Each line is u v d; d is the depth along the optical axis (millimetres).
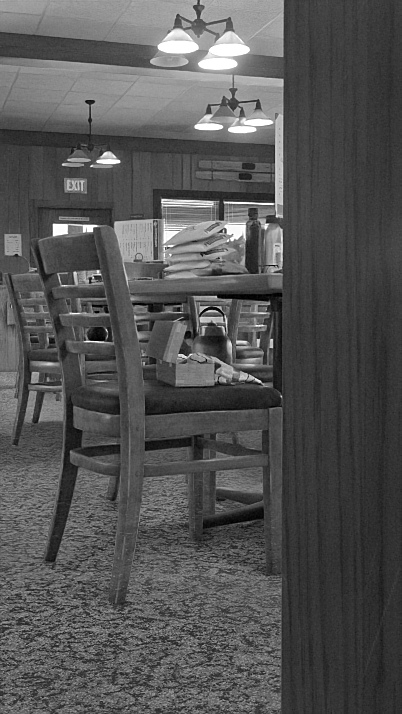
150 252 4916
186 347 3083
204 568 2298
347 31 219
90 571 2273
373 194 208
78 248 2029
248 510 2741
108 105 10460
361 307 214
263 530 2695
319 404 238
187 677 1614
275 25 7541
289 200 254
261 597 2065
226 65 6249
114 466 2082
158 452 4188
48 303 2309
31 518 2857
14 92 9832
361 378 215
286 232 257
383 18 202
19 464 3866
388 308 202
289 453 257
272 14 7262
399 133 196
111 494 3110
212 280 2384
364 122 212
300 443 250
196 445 2546
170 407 2096
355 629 220
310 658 246
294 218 251
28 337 4413
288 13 253
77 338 4198
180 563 2344
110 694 1543
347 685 225
